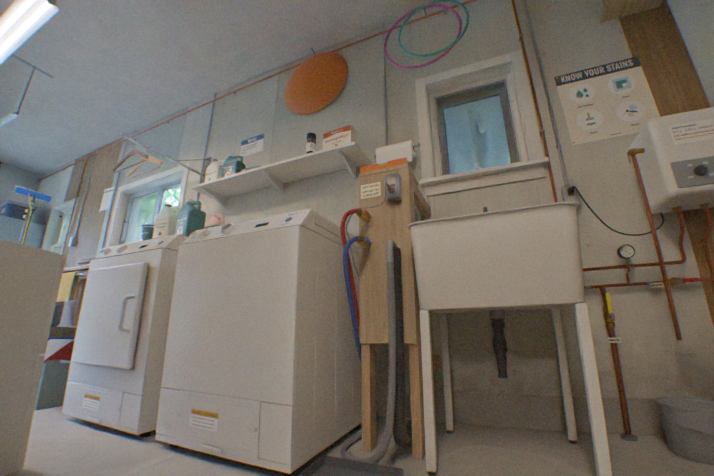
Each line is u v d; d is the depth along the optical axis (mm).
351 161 1970
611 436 1187
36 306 996
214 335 1148
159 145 3119
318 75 2279
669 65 1444
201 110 2953
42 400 1596
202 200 2604
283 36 2333
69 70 2528
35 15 1631
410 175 1366
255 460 958
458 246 1064
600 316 1331
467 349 1520
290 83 2420
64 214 3937
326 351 1186
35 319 991
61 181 3978
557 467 959
